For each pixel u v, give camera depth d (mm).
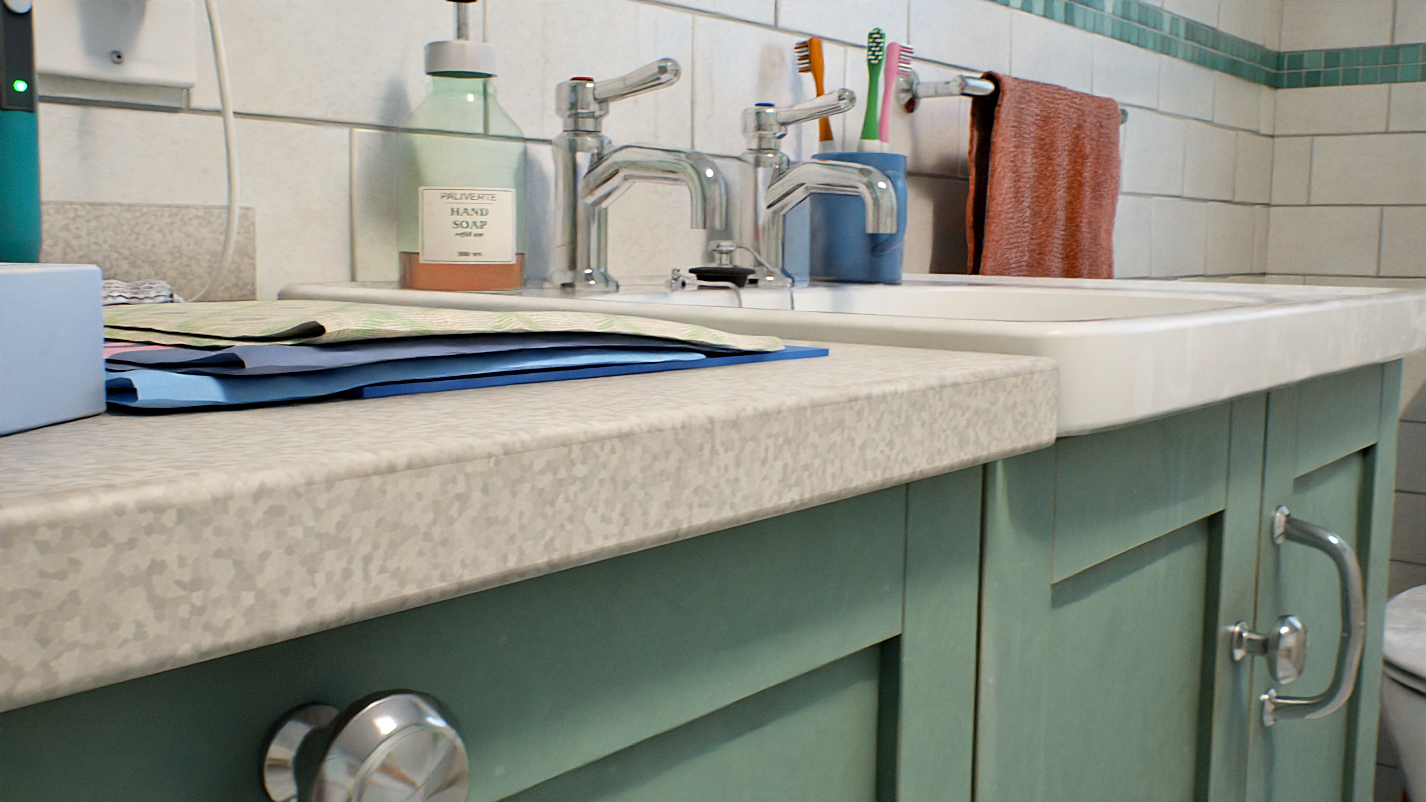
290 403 305
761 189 996
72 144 660
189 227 696
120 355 319
